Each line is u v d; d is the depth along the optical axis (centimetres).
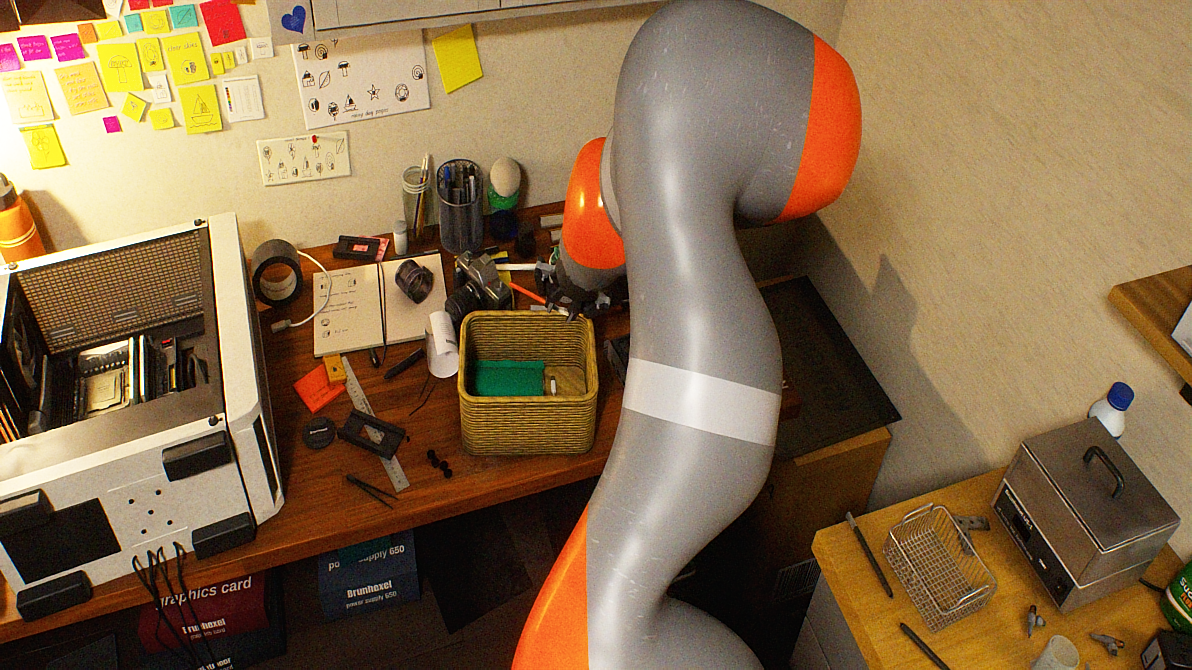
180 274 154.6
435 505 140.9
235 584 197.3
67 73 145.6
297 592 213.6
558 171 194.4
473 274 165.1
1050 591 123.0
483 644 208.4
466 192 176.1
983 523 131.6
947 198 171.4
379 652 205.0
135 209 163.8
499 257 180.0
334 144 170.9
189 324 158.4
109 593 126.1
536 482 146.8
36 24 139.5
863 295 205.0
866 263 202.0
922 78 173.9
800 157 63.1
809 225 225.2
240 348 131.3
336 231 182.5
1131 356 134.2
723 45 61.1
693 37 61.3
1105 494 118.9
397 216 185.9
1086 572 116.1
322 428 148.5
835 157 64.4
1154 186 126.6
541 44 174.9
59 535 118.4
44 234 160.1
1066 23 138.0
